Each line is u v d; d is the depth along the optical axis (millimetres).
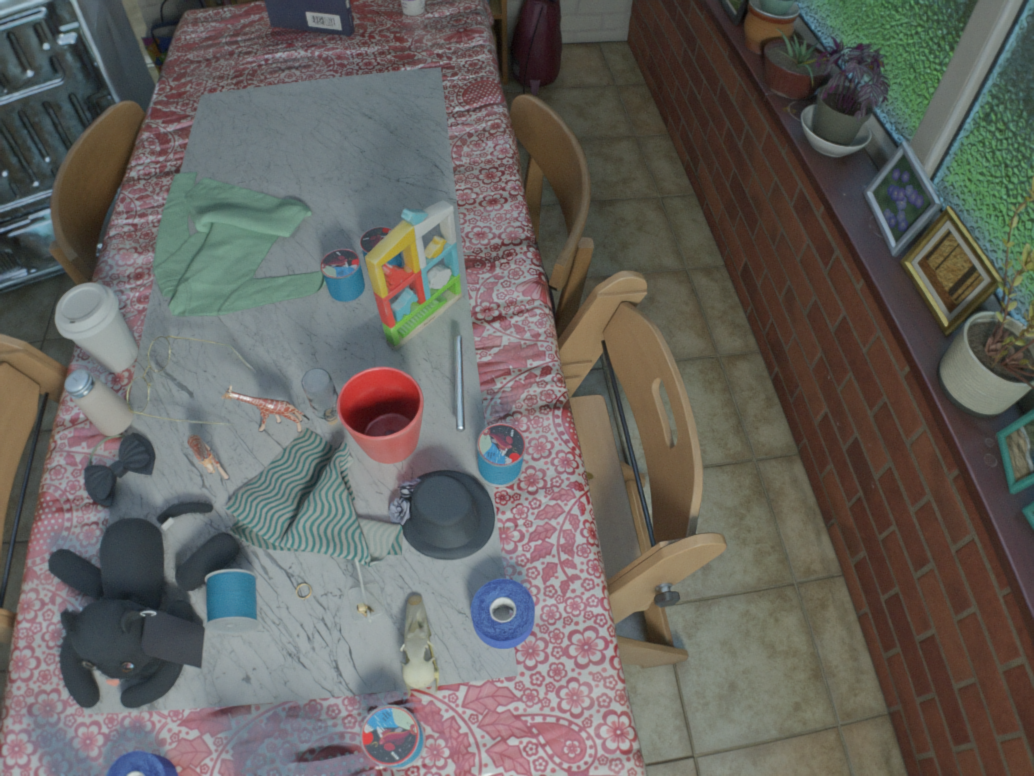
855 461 1510
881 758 1373
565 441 937
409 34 1511
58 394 1107
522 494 901
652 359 1022
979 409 1112
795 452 1787
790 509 1699
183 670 765
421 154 1269
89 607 715
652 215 2263
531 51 2515
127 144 1372
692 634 1531
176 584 825
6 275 2019
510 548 861
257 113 1347
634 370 1069
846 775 1357
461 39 1497
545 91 2643
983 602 1106
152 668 740
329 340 1032
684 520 886
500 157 1261
